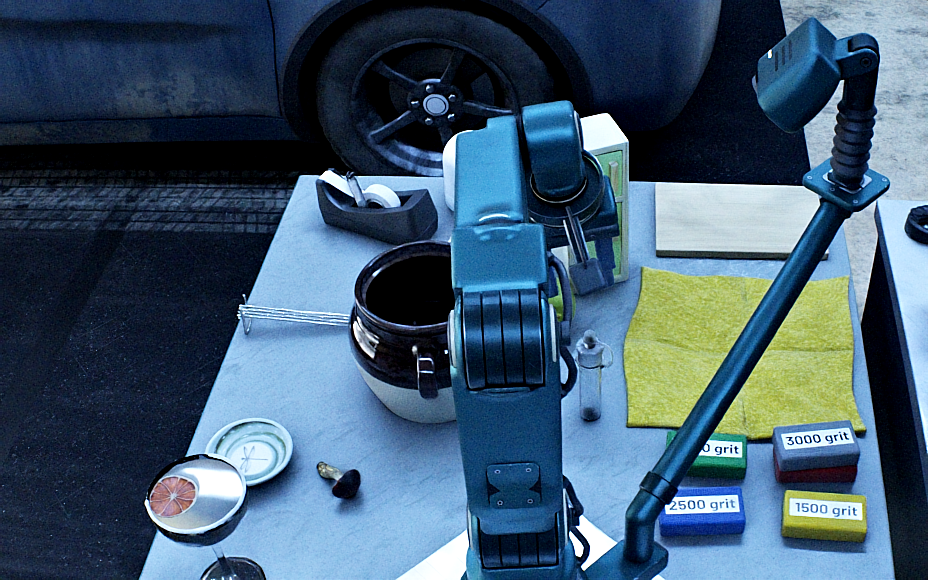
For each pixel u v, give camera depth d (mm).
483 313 694
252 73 2820
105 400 2569
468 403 730
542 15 2623
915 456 1229
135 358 2670
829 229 988
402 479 1216
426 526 1166
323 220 1570
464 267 724
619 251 1403
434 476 1216
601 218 928
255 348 1385
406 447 1250
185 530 989
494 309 695
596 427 1253
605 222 934
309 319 1395
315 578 1124
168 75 2861
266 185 3169
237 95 2881
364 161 2950
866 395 1257
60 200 3196
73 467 2416
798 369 1288
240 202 3117
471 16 2645
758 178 3043
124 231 3056
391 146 2961
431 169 2968
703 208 1515
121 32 2787
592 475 1203
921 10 3738
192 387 2585
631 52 2706
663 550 995
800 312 1361
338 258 1506
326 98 2836
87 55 2843
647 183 1585
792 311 1364
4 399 2589
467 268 724
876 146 3133
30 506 2336
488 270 722
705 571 1098
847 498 1123
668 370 1305
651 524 956
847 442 1151
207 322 2751
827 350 1309
